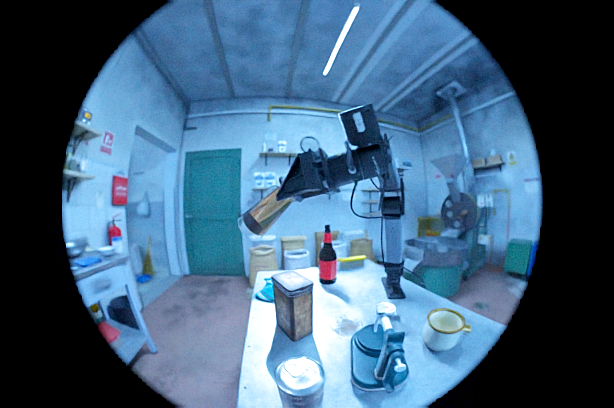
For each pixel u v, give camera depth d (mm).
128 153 1099
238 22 1027
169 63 1293
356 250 2098
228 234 2408
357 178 273
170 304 1320
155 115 1450
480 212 1408
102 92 536
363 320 404
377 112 2999
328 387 190
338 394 169
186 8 630
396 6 727
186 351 755
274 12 970
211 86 2044
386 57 1531
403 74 1786
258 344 320
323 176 297
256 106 2535
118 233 868
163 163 2200
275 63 1781
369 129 224
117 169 964
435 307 370
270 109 2521
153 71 1133
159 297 1385
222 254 2376
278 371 165
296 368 171
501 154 1348
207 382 537
